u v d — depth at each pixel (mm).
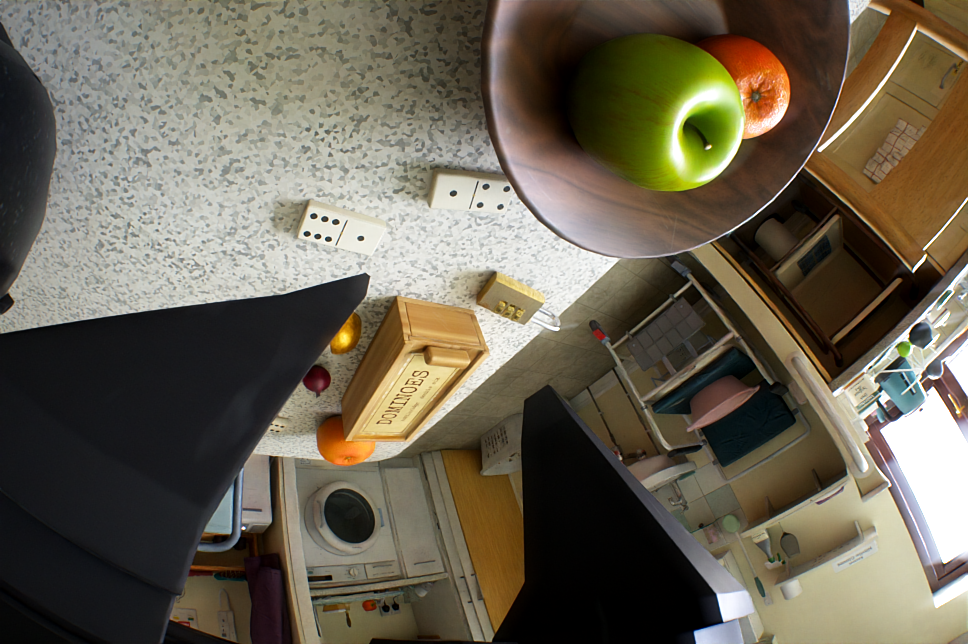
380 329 282
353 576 1673
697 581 52
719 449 1543
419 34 139
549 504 88
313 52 131
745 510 1428
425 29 137
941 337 865
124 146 124
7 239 62
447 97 168
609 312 1741
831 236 1134
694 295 1858
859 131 883
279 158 165
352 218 199
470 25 140
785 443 1382
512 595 1947
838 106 341
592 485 82
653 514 68
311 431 388
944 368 901
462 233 240
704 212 207
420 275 258
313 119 156
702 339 1485
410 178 199
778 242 1444
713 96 112
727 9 133
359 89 152
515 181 145
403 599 2158
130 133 121
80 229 141
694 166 134
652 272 1588
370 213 209
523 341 357
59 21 61
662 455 1633
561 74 155
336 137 168
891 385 886
